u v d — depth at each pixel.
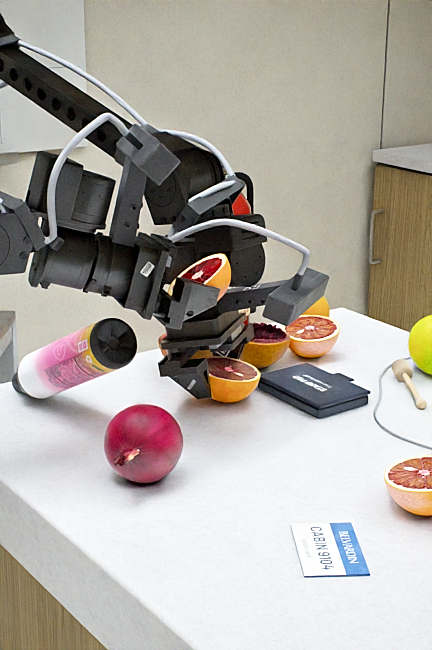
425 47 2.974
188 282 1.014
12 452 1.091
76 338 1.100
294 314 1.109
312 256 2.933
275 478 1.040
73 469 1.056
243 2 2.588
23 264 0.988
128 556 0.901
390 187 2.888
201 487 1.021
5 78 1.308
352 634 0.798
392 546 0.920
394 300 2.953
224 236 1.115
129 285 1.034
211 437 1.130
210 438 1.127
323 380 1.238
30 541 1.005
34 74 1.272
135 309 1.027
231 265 1.118
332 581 0.867
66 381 1.136
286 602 0.838
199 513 0.973
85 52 2.381
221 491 1.014
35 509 0.982
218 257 1.087
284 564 0.891
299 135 2.796
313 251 2.930
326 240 2.947
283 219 2.839
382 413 1.193
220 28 2.569
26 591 1.131
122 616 0.872
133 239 1.037
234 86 2.637
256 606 0.832
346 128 2.884
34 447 1.103
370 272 3.012
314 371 1.267
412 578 0.872
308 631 0.802
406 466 0.986
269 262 2.849
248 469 1.058
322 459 1.081
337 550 0.908
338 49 2.797
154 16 2.457
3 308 2.428
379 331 1.461
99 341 1.075
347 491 1.016
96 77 2.412
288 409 1.202
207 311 1.179
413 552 0.911
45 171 0.986
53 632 1.090
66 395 1.237
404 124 3.004
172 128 2.564
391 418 1.180
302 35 2.717
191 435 1.134
